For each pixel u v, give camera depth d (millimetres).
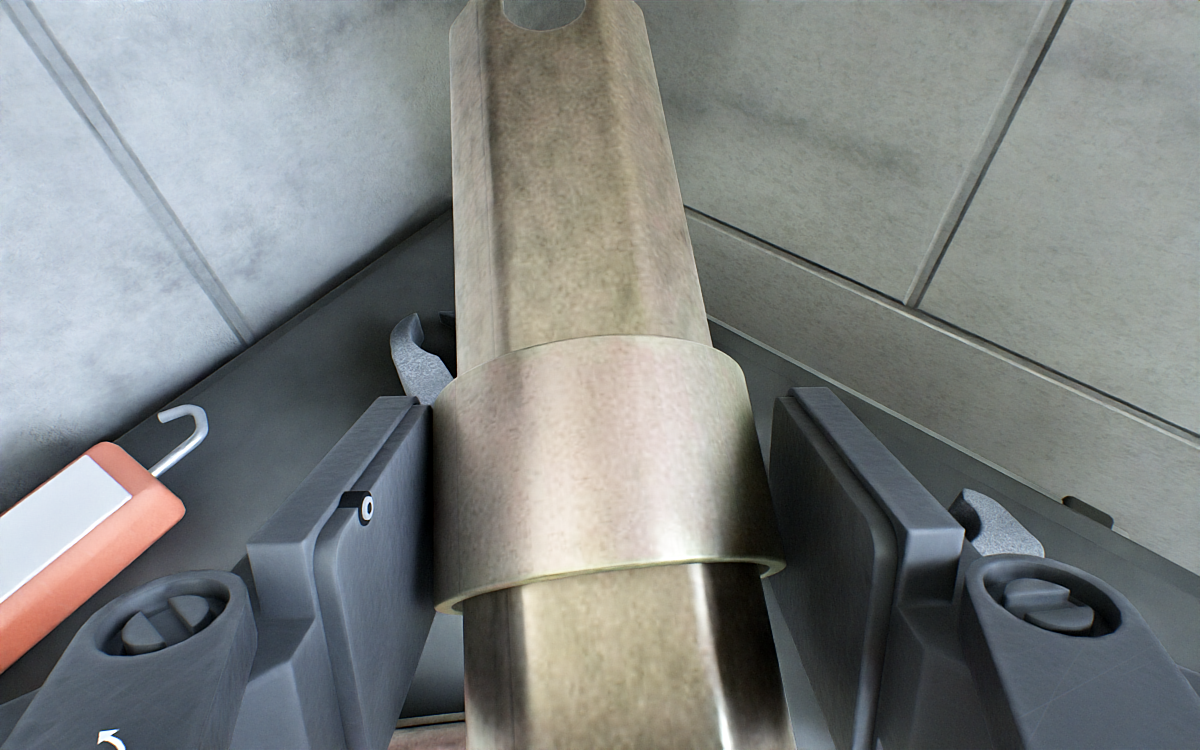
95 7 241
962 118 315
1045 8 268
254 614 61
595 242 93
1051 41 274
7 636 231
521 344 86
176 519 270
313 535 60
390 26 338
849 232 397
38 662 241
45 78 239
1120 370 345
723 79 385
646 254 92
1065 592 54
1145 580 249
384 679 73
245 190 319
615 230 93
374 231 395
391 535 76
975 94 305
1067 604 54
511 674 71
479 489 78
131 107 265
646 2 385
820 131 367
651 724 67
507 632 73
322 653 62
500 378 81
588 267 91
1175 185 278
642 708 68
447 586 78
